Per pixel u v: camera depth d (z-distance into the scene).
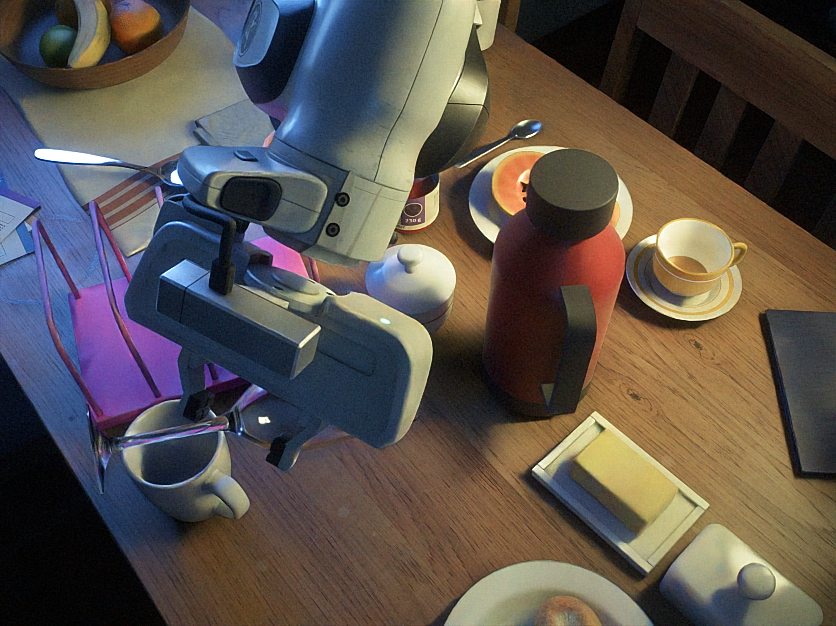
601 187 0.636
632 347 0.875
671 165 1.039
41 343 0.882
